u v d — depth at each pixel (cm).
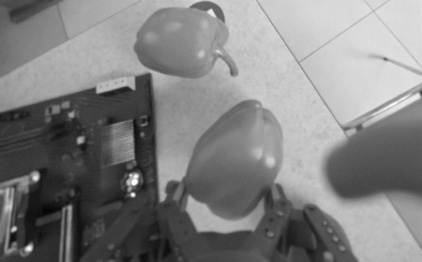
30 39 103.6
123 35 27.2
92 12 107.4
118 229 11.9
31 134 22.9
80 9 108.2
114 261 10.6
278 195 16.1
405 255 19.5
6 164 22.5
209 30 21.0
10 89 25.4
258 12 27.7
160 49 19.0
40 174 21.4
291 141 22.7
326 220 13.6
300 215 14.7
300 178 21.6
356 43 98.5
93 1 109.5
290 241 14.0
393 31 99.9
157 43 19.2
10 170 22.3
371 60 95.8
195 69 19.6
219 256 7.6
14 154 22.7
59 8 108.7
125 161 22.2
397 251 19.6
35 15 107.8
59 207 21.1
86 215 20.8
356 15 103.0
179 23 20.5
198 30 20.4
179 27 20.1
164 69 20.3
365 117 50.7
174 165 22.3
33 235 19.7
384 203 20.8
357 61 95.8
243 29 27.0
